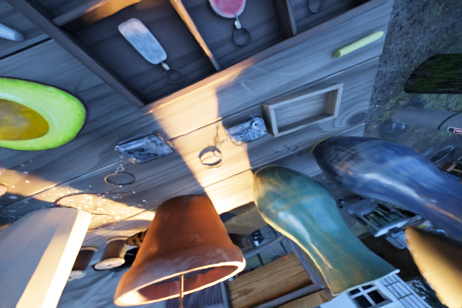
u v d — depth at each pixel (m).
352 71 0.185
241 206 1.328
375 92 1.173
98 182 0.195
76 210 0.211
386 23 0.158
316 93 0.168
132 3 0.100
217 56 0.134
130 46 0.115
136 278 0.140
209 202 0.263
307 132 0.236
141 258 0.166
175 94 0.126
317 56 0.162
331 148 0.217
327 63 0.170
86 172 0.182
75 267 0.252
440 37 1.001
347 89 0.201
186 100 0.156
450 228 0.130
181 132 0.179
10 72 0.111
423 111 1.247
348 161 0.186
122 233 0.286
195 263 0.146
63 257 0.165
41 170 0.165
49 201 0.195
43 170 0.166
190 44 0.124
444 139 2.090
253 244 1.173
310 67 0.168
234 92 0.164
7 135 0.096
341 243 0.140
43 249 0.156
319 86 0.182
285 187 0.188
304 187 0.183
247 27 0.126
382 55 0.976
